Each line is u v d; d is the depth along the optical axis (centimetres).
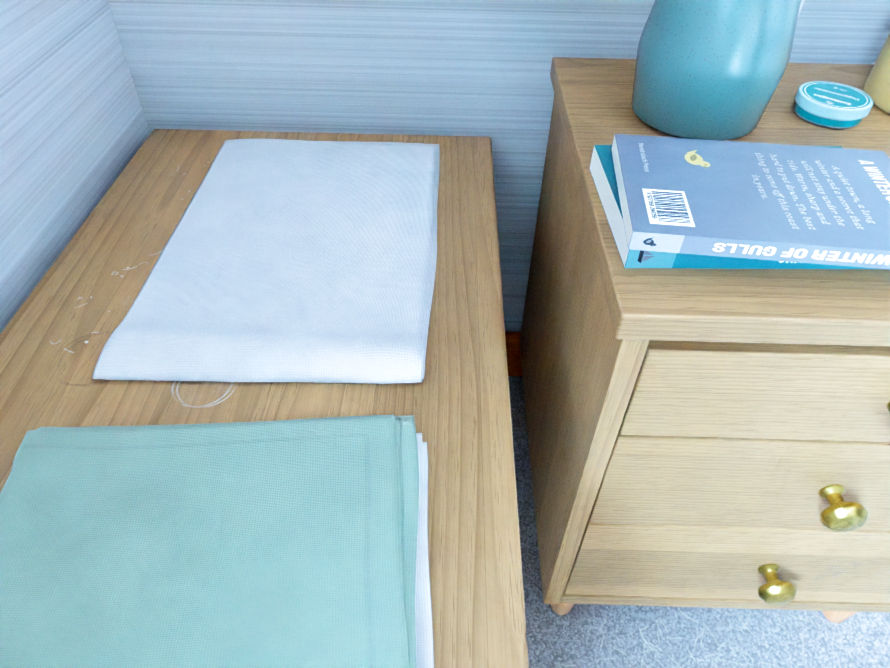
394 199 64.7
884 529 57.3
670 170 44.3
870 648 77.1
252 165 69.3
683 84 51.4
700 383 44.2
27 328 51.2
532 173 83.4
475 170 70.1
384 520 37.5
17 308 56.6
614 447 49.8
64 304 53.3
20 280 56.9
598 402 47.1
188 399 46.1
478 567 37.3
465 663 33.5
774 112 59.1
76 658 31.9
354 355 47.0
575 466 54.6
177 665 31.7
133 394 46.4
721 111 51.9
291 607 33.9
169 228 61.4
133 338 48.5
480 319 52.7
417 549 37.7
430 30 71.3
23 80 56.6
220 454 40.8
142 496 38.5
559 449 62.3
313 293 54.1
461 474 41.8
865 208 41.1
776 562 62.1
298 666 31.8
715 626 78.7
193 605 33.9
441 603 35.7
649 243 39.4
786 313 38.9
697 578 64.8
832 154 46.3
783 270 41.9
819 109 56.0
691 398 45.3
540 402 75.3
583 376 52.4
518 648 34.0
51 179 60.9
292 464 40.3
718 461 50.6
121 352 47.7
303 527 37.2
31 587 34.4
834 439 48.2
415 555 36.1
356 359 46.9
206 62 74.3
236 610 33.7
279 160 70.1
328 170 68.9
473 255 59.0
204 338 48.6
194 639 32.6
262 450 41.0
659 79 52.7
